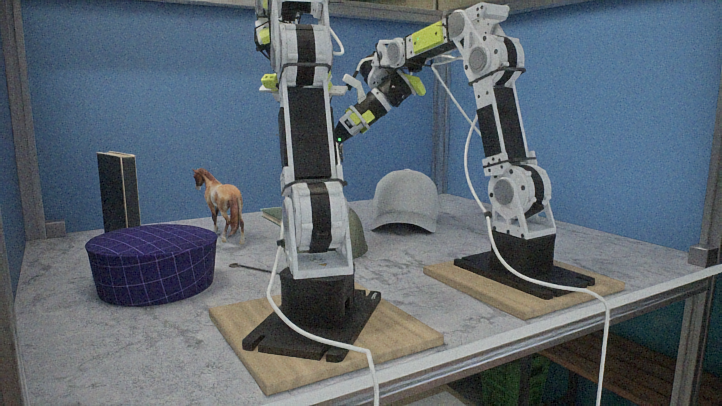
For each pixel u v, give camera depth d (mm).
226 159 1390
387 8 1512
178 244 818
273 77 1038
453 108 1677
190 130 1330
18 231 999
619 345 1697
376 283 897
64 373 595
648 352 1647
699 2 1008
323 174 700
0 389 413
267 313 734
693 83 1035
